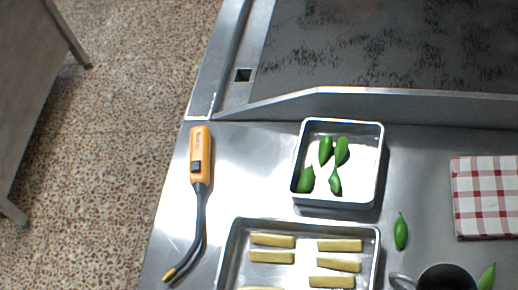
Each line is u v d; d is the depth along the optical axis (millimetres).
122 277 1982
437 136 1043
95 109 2324
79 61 2374
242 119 1105
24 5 1911
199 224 996
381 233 976
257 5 1271
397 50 1137
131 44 2464
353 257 962
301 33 1184
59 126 2313
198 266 986
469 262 939
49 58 2137
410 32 1155
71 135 2282
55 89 2413
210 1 2520
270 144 1073
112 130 2262
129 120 2272
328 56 1148
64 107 2356
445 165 1017
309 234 986
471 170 993
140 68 2390
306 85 1122
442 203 987
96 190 2148
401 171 1021
